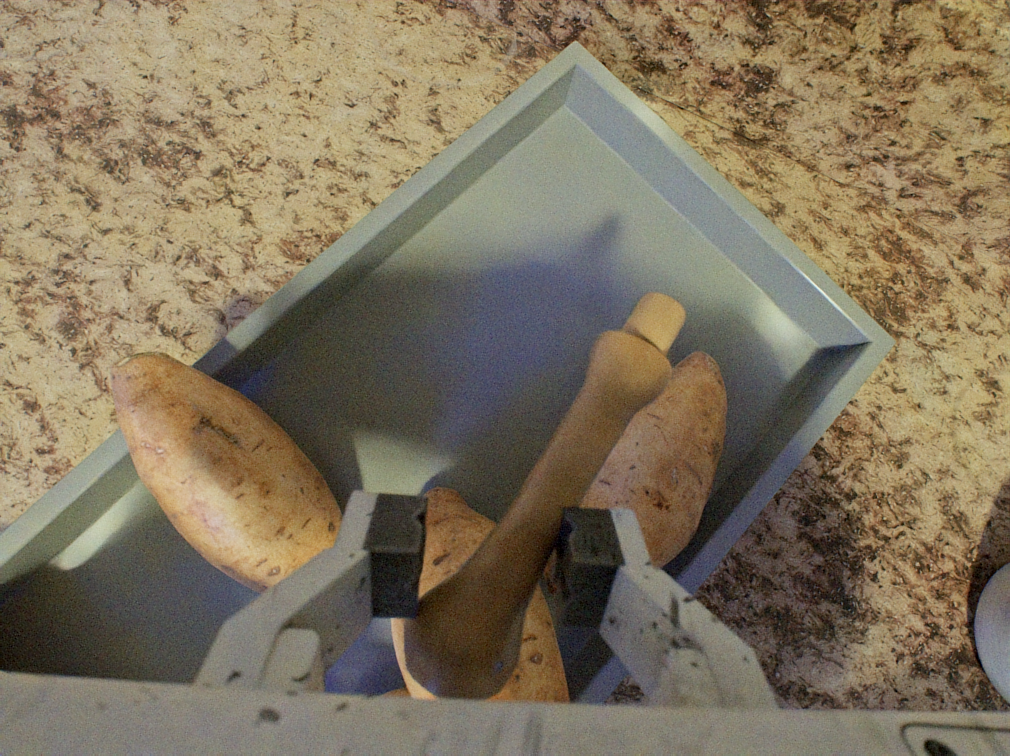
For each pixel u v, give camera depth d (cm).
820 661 24.5
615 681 20.1
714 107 27.6
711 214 25.2
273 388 23.3
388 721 5.9
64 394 22.9
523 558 10.4
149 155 25.1
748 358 25.9
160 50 26.0
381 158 26.3
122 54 25.7
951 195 26.5
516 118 23.9
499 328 24.8
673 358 25.5
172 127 25.4
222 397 17.8
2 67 25.0
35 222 24.0
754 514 21.7
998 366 28.1
